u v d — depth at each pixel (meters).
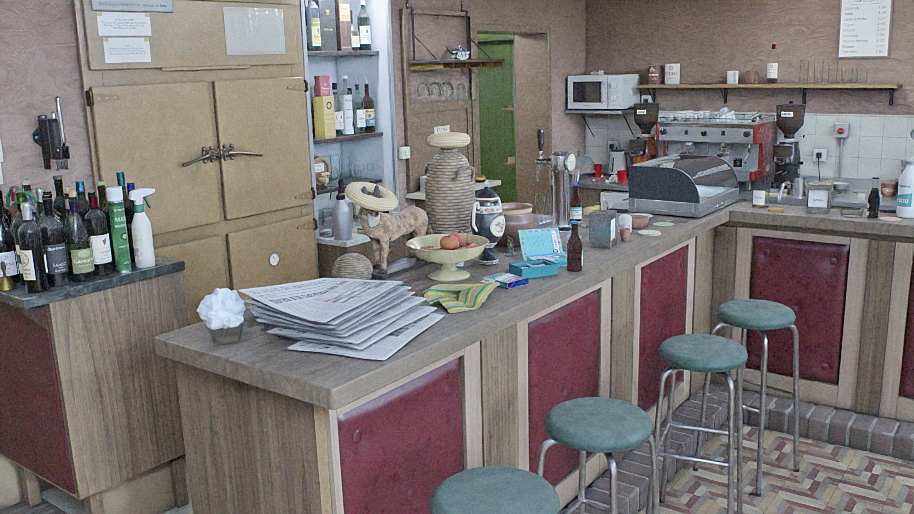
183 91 3.719
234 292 2.275
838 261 3.897
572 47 6.594
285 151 4.249
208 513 2.598
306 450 2.172
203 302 2.226
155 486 3.199
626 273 3.412
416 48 5.062
